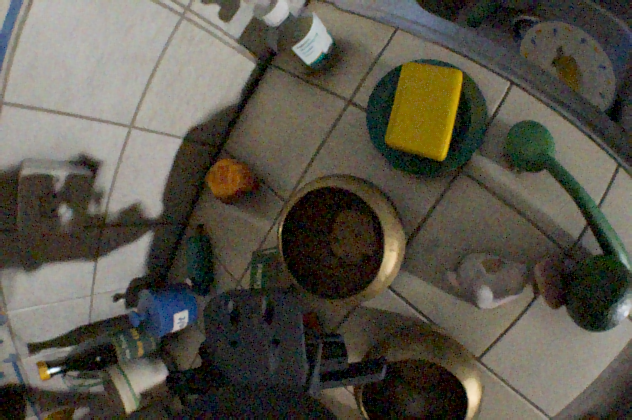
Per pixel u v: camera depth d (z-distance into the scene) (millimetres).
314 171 334
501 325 229
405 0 267
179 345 487
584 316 133
